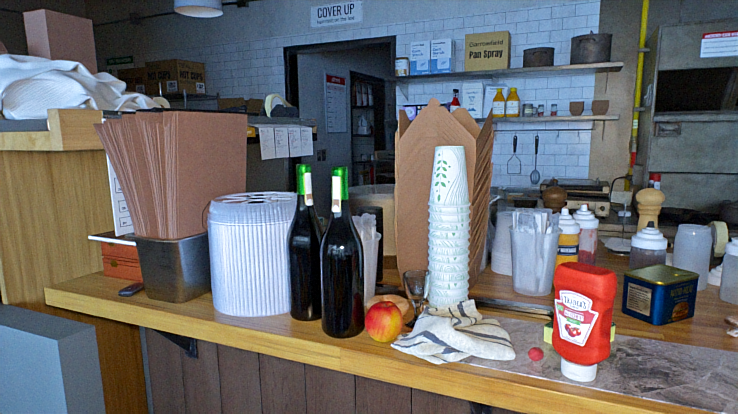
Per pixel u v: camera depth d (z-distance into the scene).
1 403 1.338
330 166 4.943
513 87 3.132
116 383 1.787
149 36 4.760
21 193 1.443
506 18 3.328
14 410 1.313
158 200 0.971
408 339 0.784
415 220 1.037
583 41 2.911
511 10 3.306
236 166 1.094
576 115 3.049
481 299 0.951
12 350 1.264
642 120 2.891
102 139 1.011
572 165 3.307
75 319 1.624
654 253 1.009
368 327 0.799
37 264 1.499
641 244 1.020
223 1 4.312
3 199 1.399
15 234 1.435
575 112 3.041
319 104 4.663
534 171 3.109
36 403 1.258
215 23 4.391
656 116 2.924
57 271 1.558
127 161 0.993
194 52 4.551
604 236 2.556
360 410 1.108
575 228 1.061
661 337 0.815
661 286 0.845
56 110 0.975
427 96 3.660
